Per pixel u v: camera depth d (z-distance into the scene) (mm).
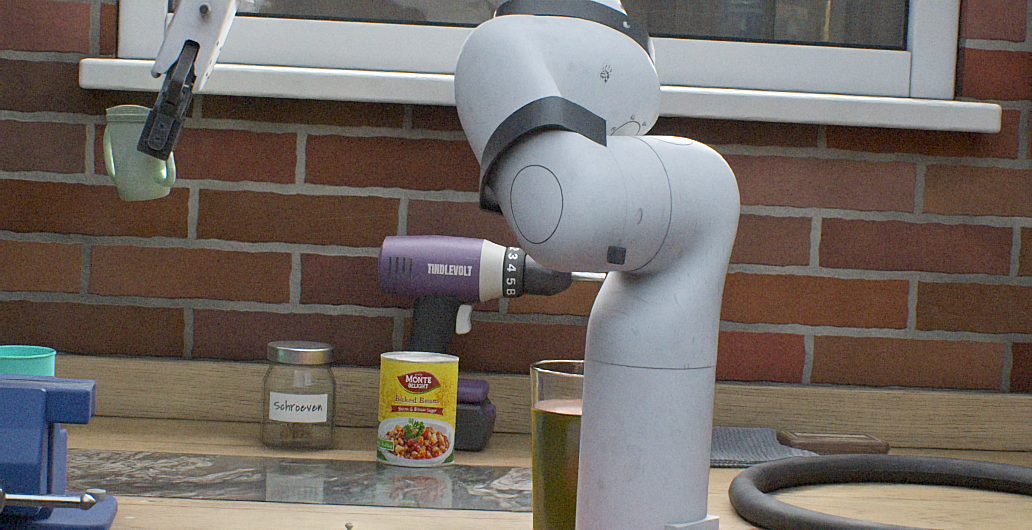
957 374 2561
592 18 1730
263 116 2488
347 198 2502
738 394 2525
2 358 2191
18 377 1898
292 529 1978
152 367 2482
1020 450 2551
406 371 2281
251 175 2493
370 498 2122
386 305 2514
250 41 2505
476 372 2527
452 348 2523
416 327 2411
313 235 2503
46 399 1849
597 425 1697
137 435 2384
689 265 1684
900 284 2548
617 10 1749
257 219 2497
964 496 2275
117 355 2500
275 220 2499
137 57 2500
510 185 1658
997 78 2535
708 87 2544
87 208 2485
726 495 2227
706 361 1693
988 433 2547
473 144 1699
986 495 2286
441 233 2511
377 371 2498
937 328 2555
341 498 2115
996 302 2557
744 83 2543
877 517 2155
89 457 2244
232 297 2503
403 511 2079
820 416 2533
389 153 2500
